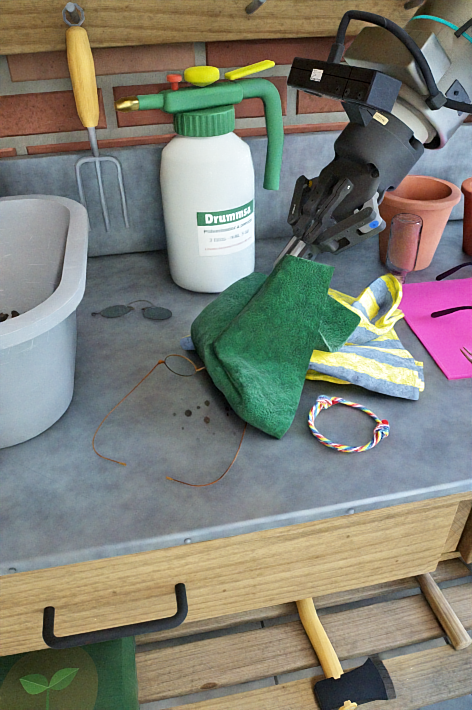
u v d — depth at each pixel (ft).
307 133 2.670
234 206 2.245
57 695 2.661
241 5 2.266
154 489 1.579
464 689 2.989
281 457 1.669
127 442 1.734
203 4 2.237
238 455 1.680
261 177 2.724
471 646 3.182
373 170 1.643
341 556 1.753
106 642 2.912
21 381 1.565
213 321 1.958
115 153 2.520
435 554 1.867
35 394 1.637
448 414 1.804
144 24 2.238
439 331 2.181
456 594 3.454
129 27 2.234
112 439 1.746
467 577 4.426
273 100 2.279
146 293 2.488
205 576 1.668
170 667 3.136
